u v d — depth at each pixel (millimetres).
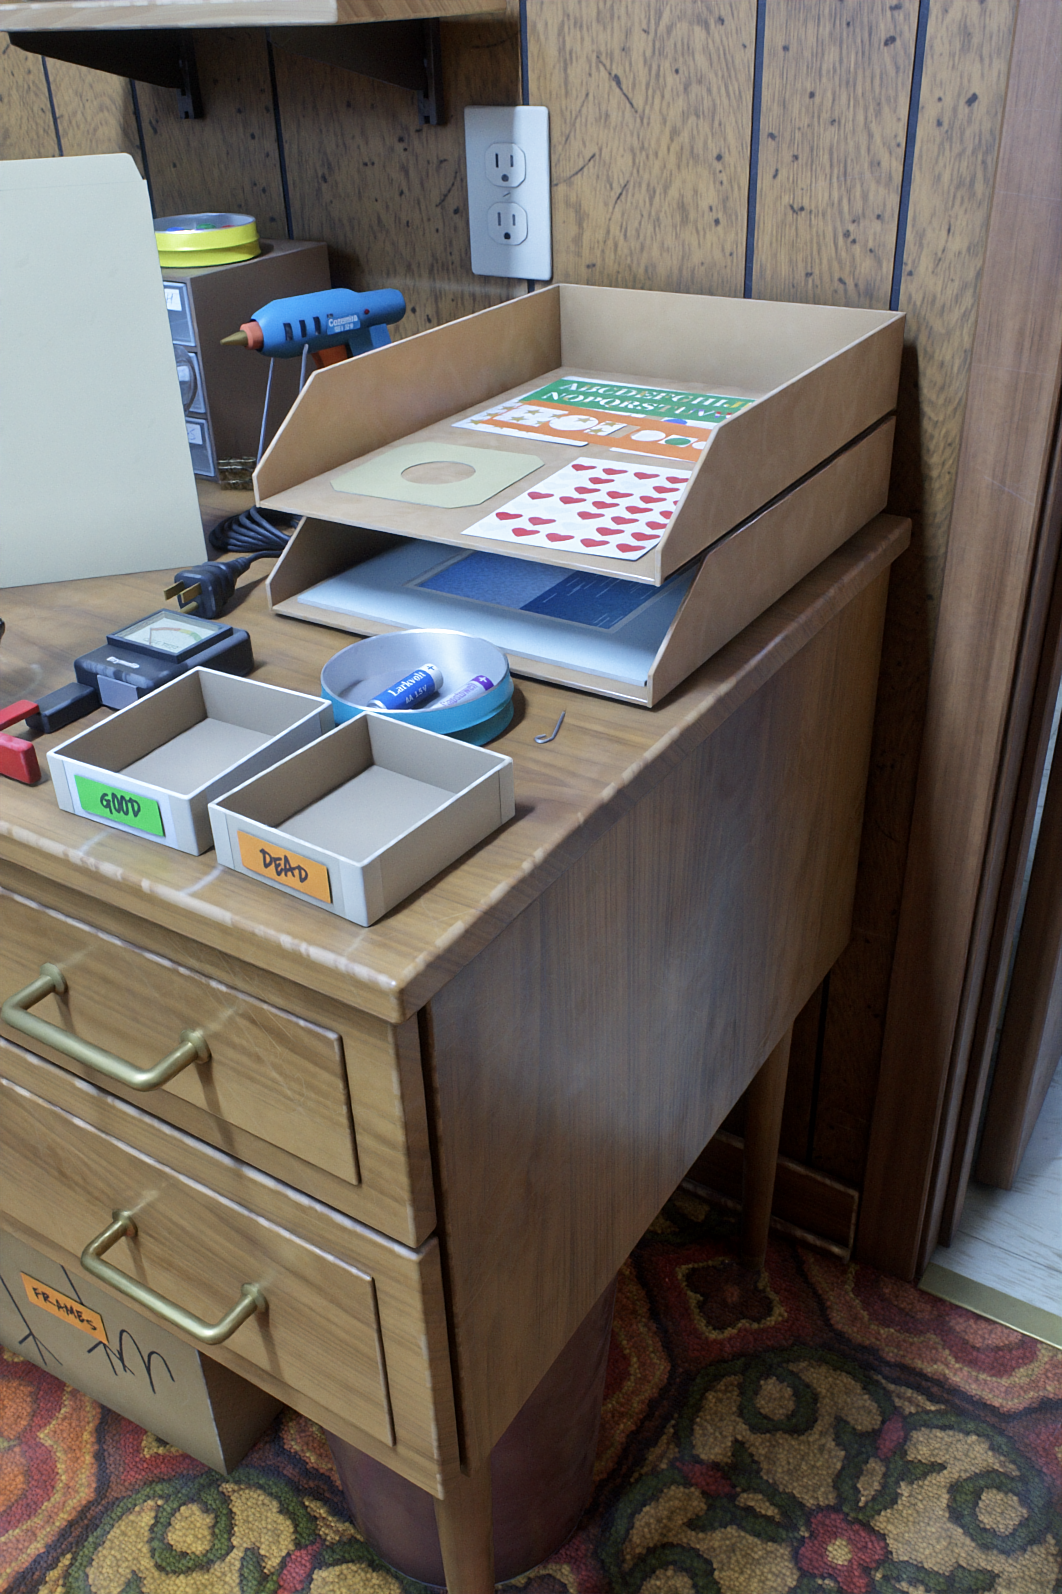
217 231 977
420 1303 630
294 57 1037
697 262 936
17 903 661
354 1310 660
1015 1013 1219
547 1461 961
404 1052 557
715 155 896
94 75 1151
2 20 921
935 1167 1185
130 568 877
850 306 892
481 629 759
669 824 723
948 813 1009
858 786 1011
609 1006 717
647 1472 1103
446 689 709
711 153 897
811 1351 1194
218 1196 687
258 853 561
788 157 871
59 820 620
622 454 820
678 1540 1055
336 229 1087
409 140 1015
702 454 659
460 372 902
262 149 1091
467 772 613
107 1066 613
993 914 1085
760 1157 1190
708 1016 855
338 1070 573
